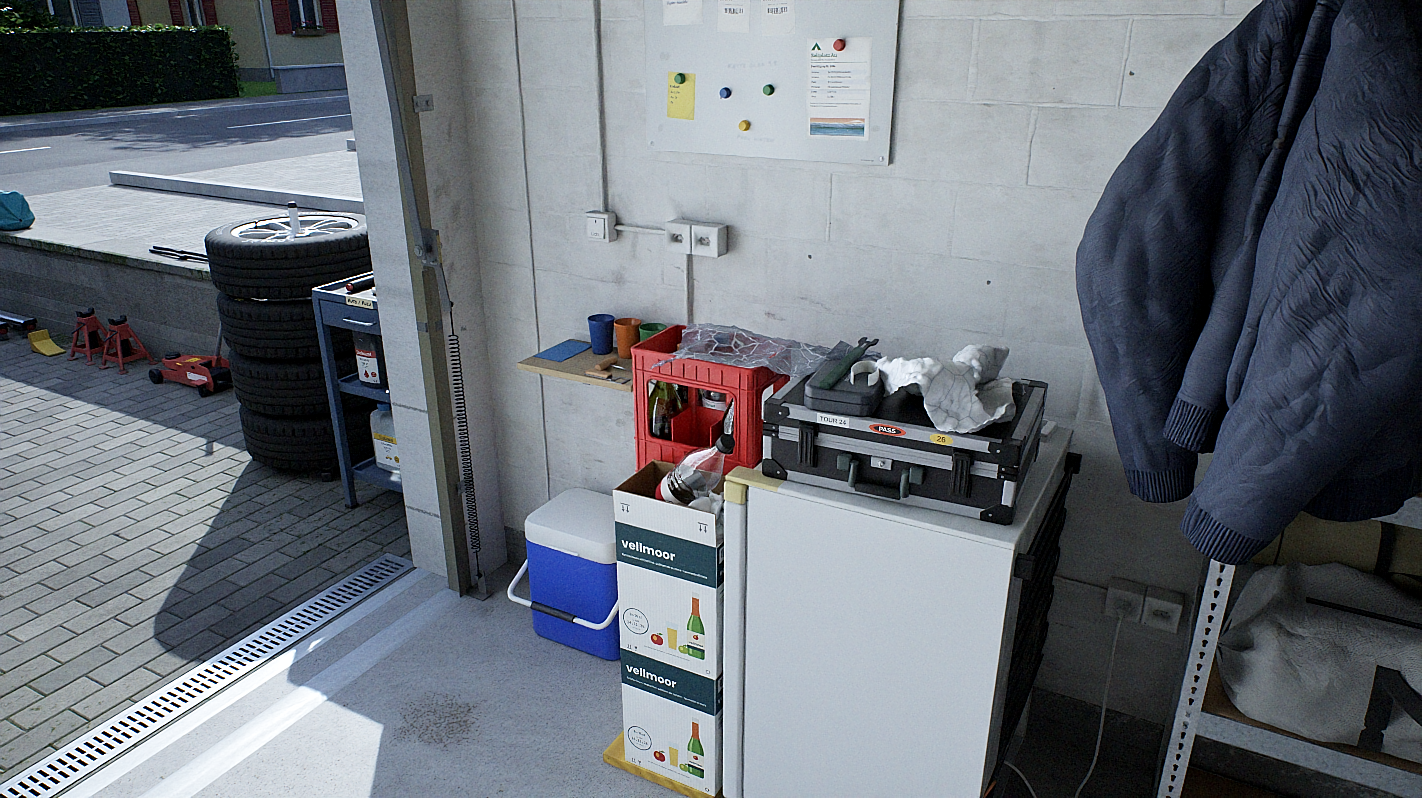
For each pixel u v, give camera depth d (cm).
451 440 281.1
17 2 1979.6
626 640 213.3
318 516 345.0
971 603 167.4
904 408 175.7
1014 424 168.6
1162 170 138.2
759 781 207.7
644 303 254.0
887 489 170.8
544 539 261.6
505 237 270.1
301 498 358.5
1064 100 188.4
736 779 211.1
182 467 383.3
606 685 257.0
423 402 284.3
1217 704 169.1
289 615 287.8
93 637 278.2
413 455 294.7
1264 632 160.3
